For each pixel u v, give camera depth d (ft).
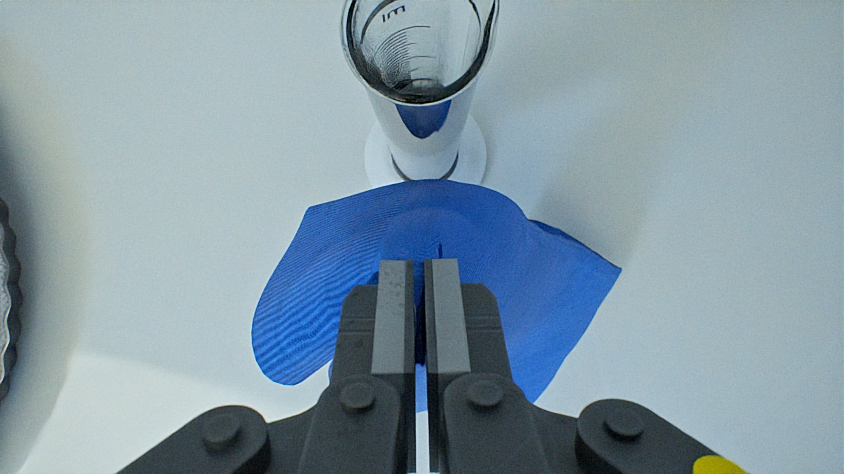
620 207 0.932
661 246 0.929
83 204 0.957
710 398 0.925
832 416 0.919
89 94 0.958
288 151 0.948
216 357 0.948
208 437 0.286
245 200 0.949
